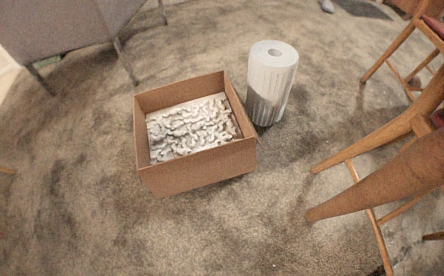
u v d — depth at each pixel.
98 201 0.623
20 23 0.447
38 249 0.516
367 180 0.279
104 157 0.710
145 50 1.047
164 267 0.519
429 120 0.213
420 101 0.215
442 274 0.399
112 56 1.055
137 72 0.948
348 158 0.447
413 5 1.198
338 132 0.726
